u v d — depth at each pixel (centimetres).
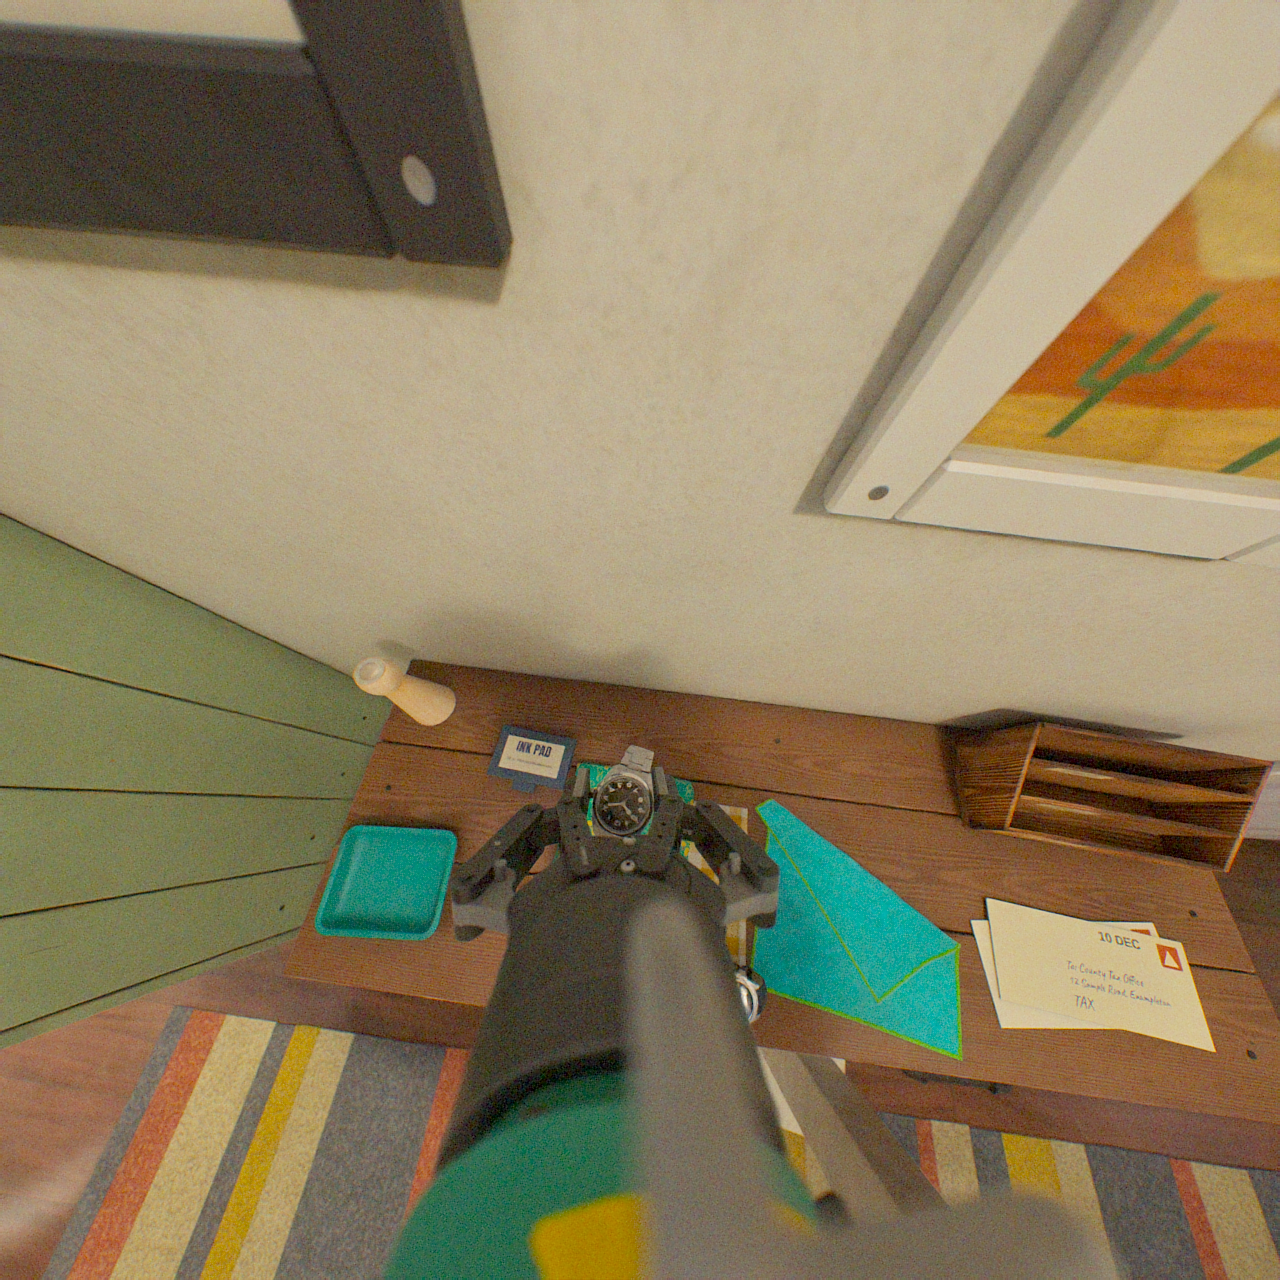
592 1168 5.3
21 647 35.6
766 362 15.4
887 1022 42.4
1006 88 9.3
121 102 10.0
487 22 9.3
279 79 9.4
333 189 11.1
